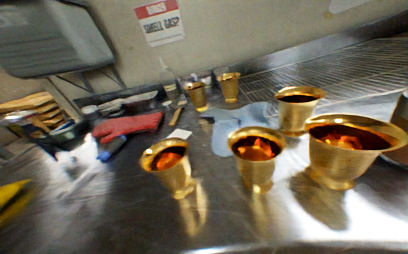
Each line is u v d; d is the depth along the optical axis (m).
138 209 0.305
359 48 0.752
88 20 0.633
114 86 0.857
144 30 0.717
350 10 0.719
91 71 0.814
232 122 0.461
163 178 0.265
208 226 0.250
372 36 0.740
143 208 0.304
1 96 3.200
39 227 0.335
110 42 0.744
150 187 0.342
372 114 0.384
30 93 3.592
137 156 0.450
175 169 0.256
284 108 0.345
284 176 0.293
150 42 0.742
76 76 0.828
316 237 0.216
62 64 0.593
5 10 0.518
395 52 0.575
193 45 0.754
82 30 0.588
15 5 0.513
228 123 0.463
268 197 0.267
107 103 0.786
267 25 0.723
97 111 0.805
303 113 0.330
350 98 0.453
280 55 0.755
